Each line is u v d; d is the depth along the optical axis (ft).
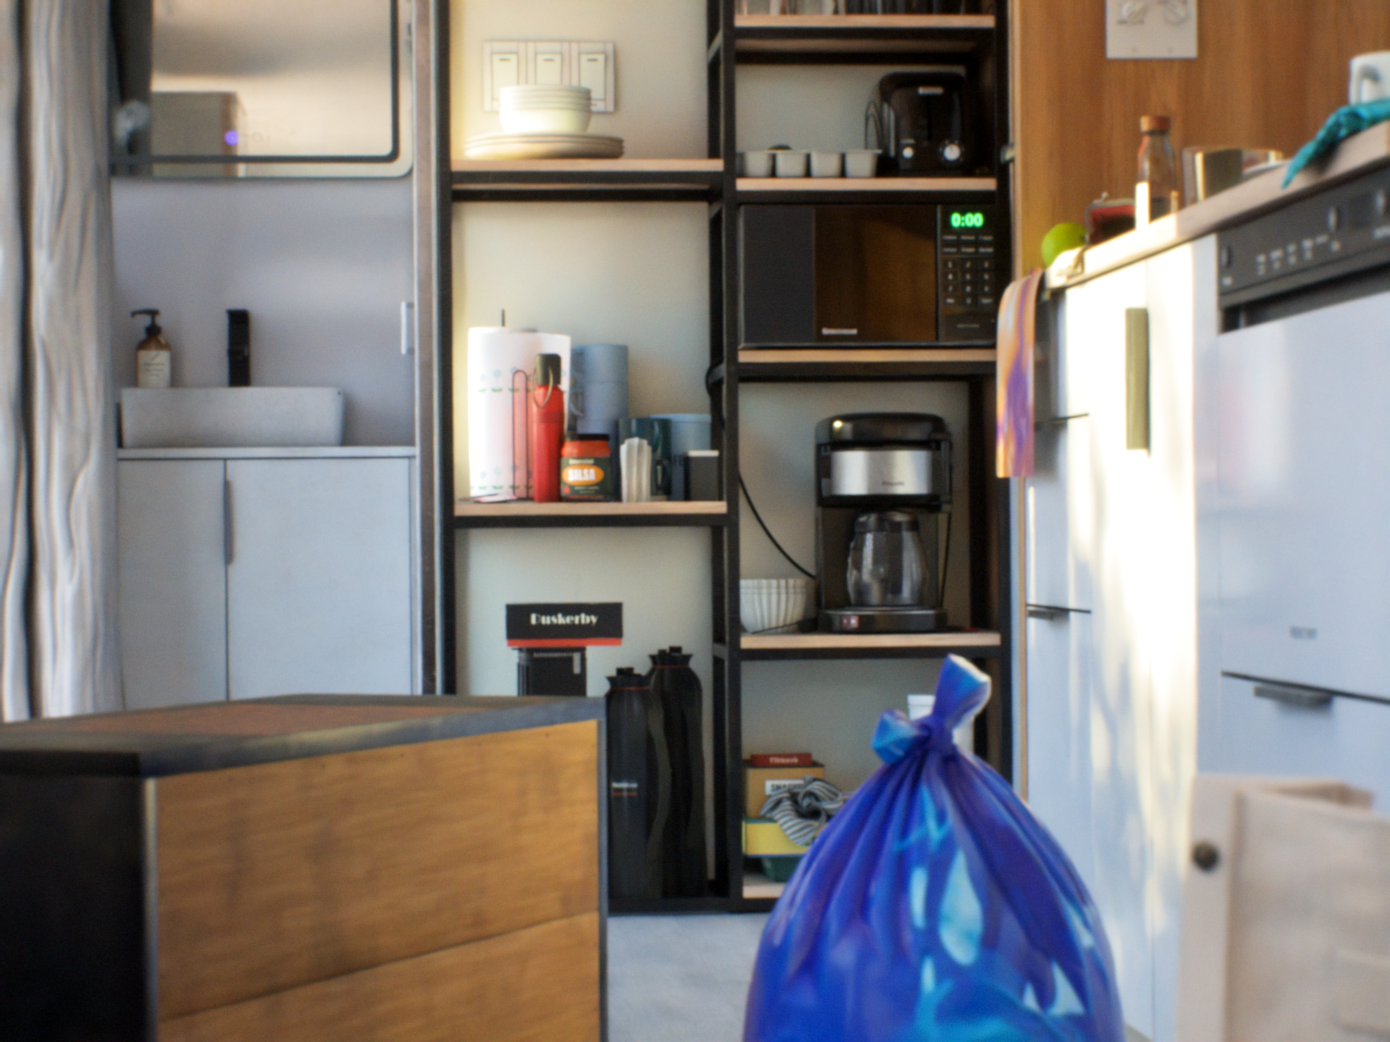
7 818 8.724
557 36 18.040
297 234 21.716
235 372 21.456
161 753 8.647
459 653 17.989
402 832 9.862
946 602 18.215
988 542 18.020
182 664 20.277
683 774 17.622
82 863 8.628
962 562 18.223
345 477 20.363
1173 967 10.818
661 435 17.364
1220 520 10.119
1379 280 8.676
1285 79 13.549
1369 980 4.559
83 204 19.136
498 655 18.007
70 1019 8.645
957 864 8.191
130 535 20.252
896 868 8.128
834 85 18.168
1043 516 13.027
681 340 18.094
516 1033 10.552
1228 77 13.529
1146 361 11.115
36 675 19.039
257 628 20.316
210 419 20.601
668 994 14.165
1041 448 13.055
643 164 17.079
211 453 20.278
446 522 16.986
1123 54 13.473
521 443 17.529
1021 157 13.456
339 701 11.056
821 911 8.128
